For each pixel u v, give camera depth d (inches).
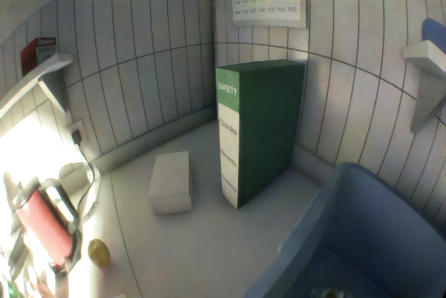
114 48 18.09
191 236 15.18
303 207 16.81
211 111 33.67
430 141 5.24
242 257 13.31
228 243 14.52
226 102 13.49
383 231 7.27
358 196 9.43
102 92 19.02
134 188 20.21
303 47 16.27
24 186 6.48
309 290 9.71
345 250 10.56
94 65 16.84
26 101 9.52
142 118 24.94
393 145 10.01
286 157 20.64
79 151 18.61
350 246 10.11
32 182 7.30
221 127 15.33
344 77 13.40
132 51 20.14
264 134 15.57
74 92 15.79
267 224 15.79
